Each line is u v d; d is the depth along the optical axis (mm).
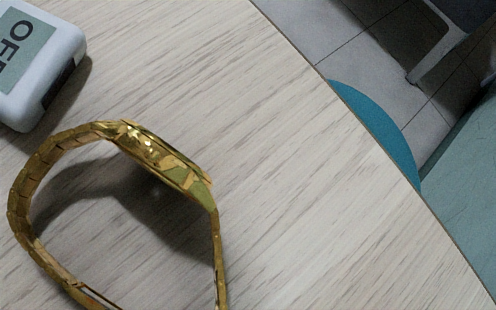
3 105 140
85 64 173
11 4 153
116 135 128
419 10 1332
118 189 159
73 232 149
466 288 183
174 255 157
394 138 556
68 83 168
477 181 653
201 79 184
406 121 1142
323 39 1161
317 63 1126
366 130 197
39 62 148
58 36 153
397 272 177
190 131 175
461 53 1321
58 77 153
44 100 149
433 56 1057
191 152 172
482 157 729
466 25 895
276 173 178
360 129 196
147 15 188
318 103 195
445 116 1193
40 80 147
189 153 171
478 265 424
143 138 126
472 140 887
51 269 125
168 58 183
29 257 142
